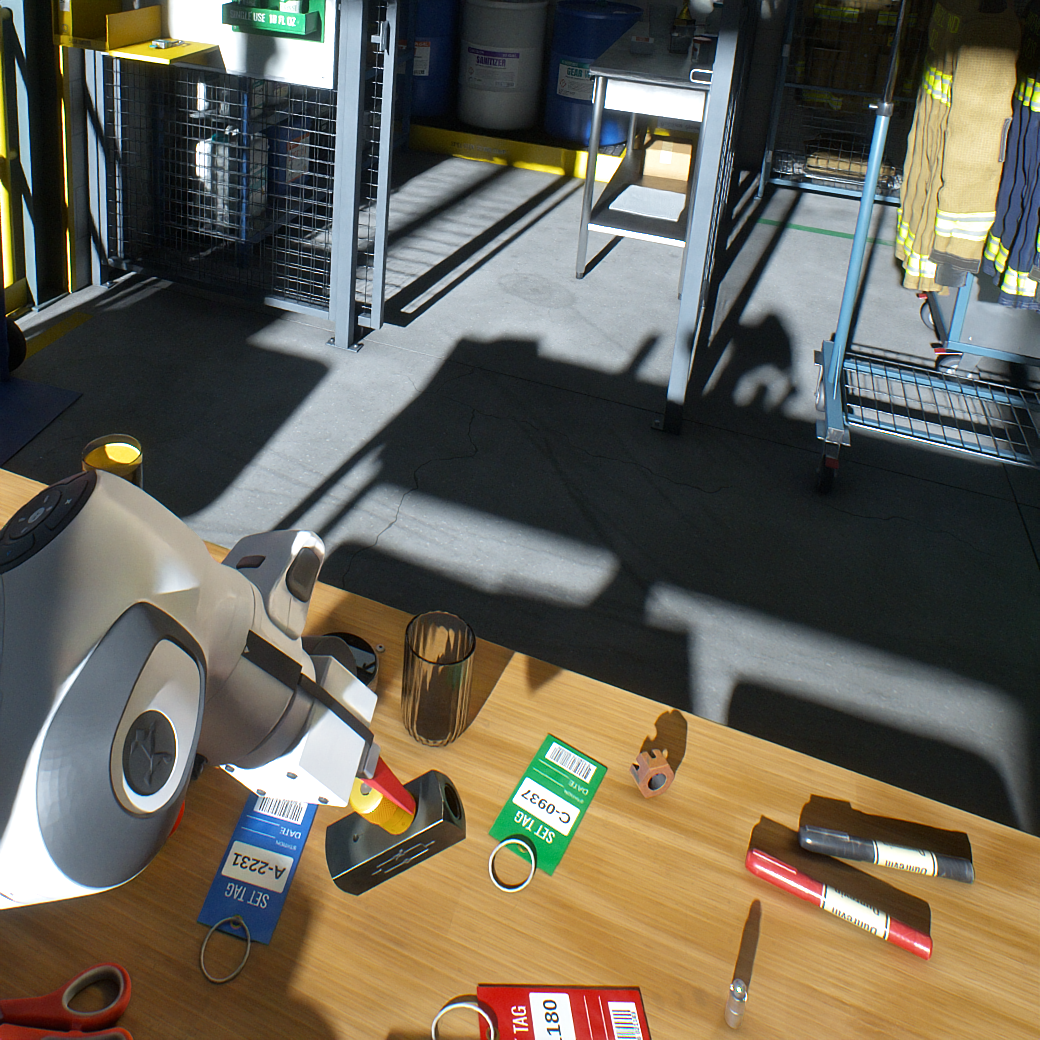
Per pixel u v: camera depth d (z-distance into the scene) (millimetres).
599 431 2915
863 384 3266
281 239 4210
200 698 472
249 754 542
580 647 2110
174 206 4174
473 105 5507
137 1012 680
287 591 573
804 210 4921
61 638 453
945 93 2435
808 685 2043
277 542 608
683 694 2004
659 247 4345
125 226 3663
